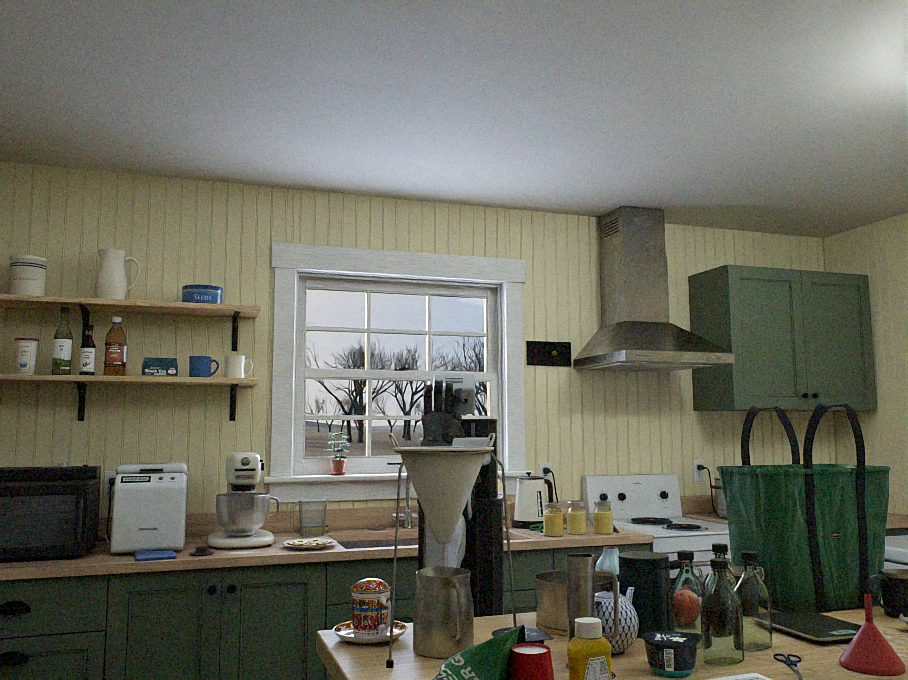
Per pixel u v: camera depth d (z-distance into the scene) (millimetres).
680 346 3605
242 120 2782
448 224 3792
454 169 3314
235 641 2691
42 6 2031
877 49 2283
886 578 1853
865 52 2301
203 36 2190
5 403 3095
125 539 2740
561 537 3155
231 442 3354
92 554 2774
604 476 3848
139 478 2835
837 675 1417
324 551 2817
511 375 3790
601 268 4016
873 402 4096
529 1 2019
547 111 2716
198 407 3327
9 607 2469
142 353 3280
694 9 2061
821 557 1915
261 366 3430
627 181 3485
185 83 2484
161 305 3116
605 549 1904
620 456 3952
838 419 4383
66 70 2391
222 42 2224
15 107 2661
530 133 2916
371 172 3347
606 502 3260
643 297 3826
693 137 2964
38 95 2567
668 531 3372
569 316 3949
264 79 2459
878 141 3015
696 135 2944
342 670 1464
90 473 2936
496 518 2375
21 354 2959
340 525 3442
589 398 3932
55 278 3204
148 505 2785
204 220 3422
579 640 1213
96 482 2926
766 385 3897
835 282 4105
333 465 3453
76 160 3182
